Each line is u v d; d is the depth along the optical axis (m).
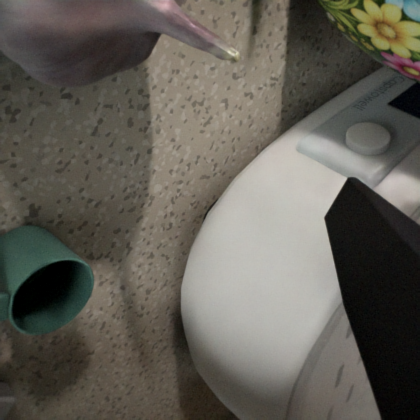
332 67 0.263
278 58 0.228
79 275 0.181
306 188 0.216
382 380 0.075
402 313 0.071
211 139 0.224
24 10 0.105
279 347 0.202
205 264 0.227
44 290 0.186
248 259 0.213
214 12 0.187
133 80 0.178
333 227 0.085
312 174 0.219
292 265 0.202
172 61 0.186
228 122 0.226
